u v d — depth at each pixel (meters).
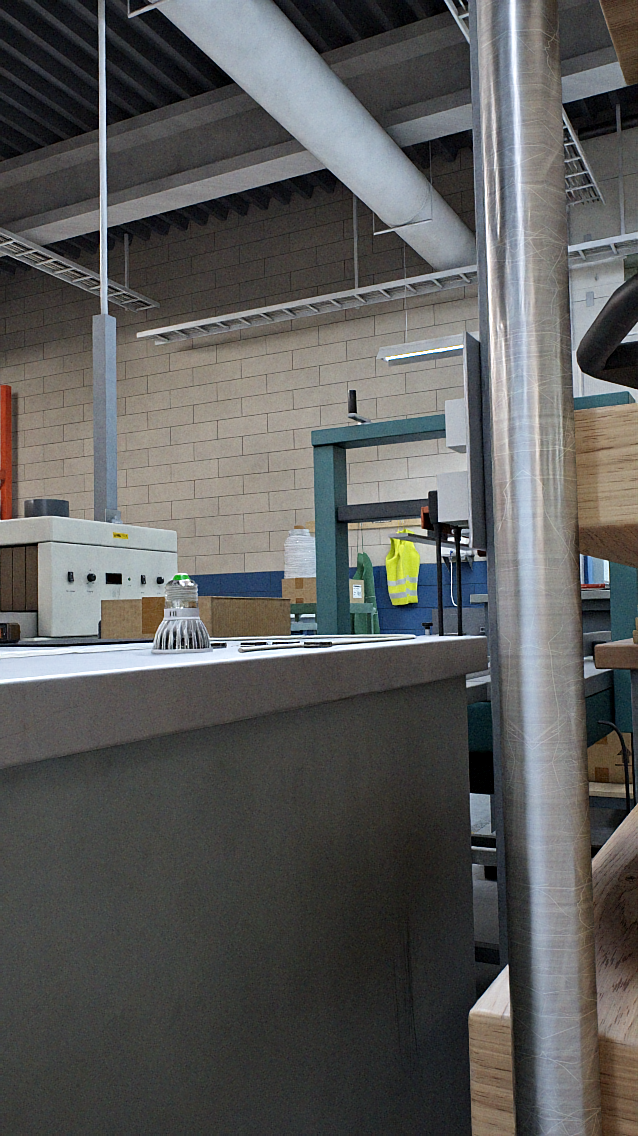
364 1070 0.775
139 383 10.124
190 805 0.573
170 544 3.709
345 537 2.417
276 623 1.669
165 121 7.528
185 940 0.562
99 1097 0.489
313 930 0.707
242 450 9.472
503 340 0.474
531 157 0.471
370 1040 0.788
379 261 8.845
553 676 0.456
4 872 0.438
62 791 0.475
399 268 8.746
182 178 7.407
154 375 10.034
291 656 0.656
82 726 0.461
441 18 6.429
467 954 1.019
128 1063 0.511
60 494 10.587
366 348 8.869
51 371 10.729
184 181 7.397
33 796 0.457
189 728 0.543
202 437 9.707
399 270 8.744
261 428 9.376
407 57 6.645
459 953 0.996
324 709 0.741
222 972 0.596
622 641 1.379
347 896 0.762
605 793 3.229
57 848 0.470
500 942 1.352
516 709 0.462
